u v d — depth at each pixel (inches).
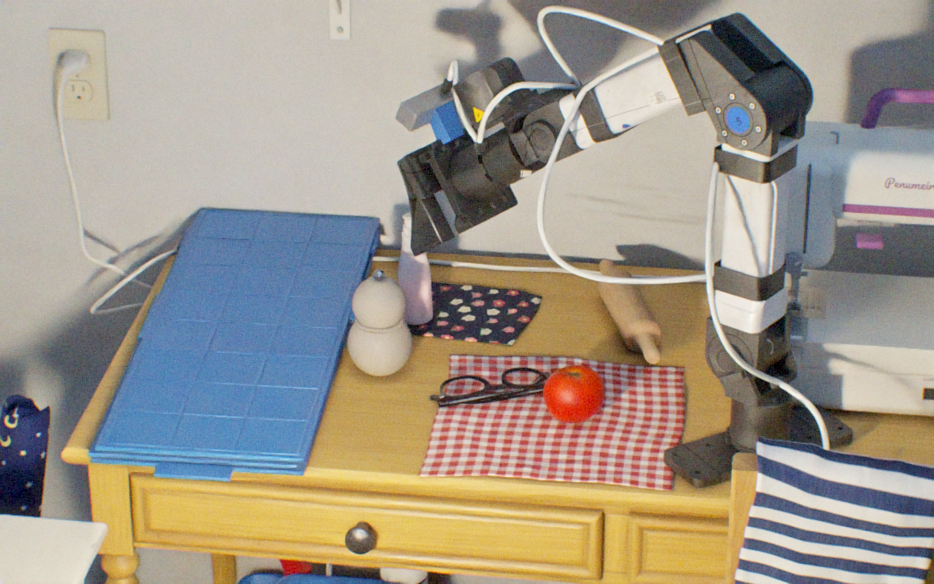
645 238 126.28
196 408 112.00
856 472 96.21
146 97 126.81
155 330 117.93
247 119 126.55
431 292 120.30
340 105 125.54
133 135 127.78
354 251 124.62
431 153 114.26
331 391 115.13
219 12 124.35
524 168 111.64
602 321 120.90
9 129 128.60
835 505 96.47
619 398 114.54
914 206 109.92
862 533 96.82
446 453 110.37
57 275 131.76
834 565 97.45
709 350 108.54
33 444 121.87
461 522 110.23
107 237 130.42
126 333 132.63
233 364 115.28
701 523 108.57
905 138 110.96
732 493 97.79
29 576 102.21
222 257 124.08
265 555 112.83
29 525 105.45
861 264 125.26
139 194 129.13
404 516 110.50
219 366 115.12
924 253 124.55
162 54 125.71
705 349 108.65
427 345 118.84
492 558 110.85
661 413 113.37
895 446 111.09
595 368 116.86
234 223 127.16
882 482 96.03
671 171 124.59
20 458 121.90
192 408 112.00
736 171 104.40
